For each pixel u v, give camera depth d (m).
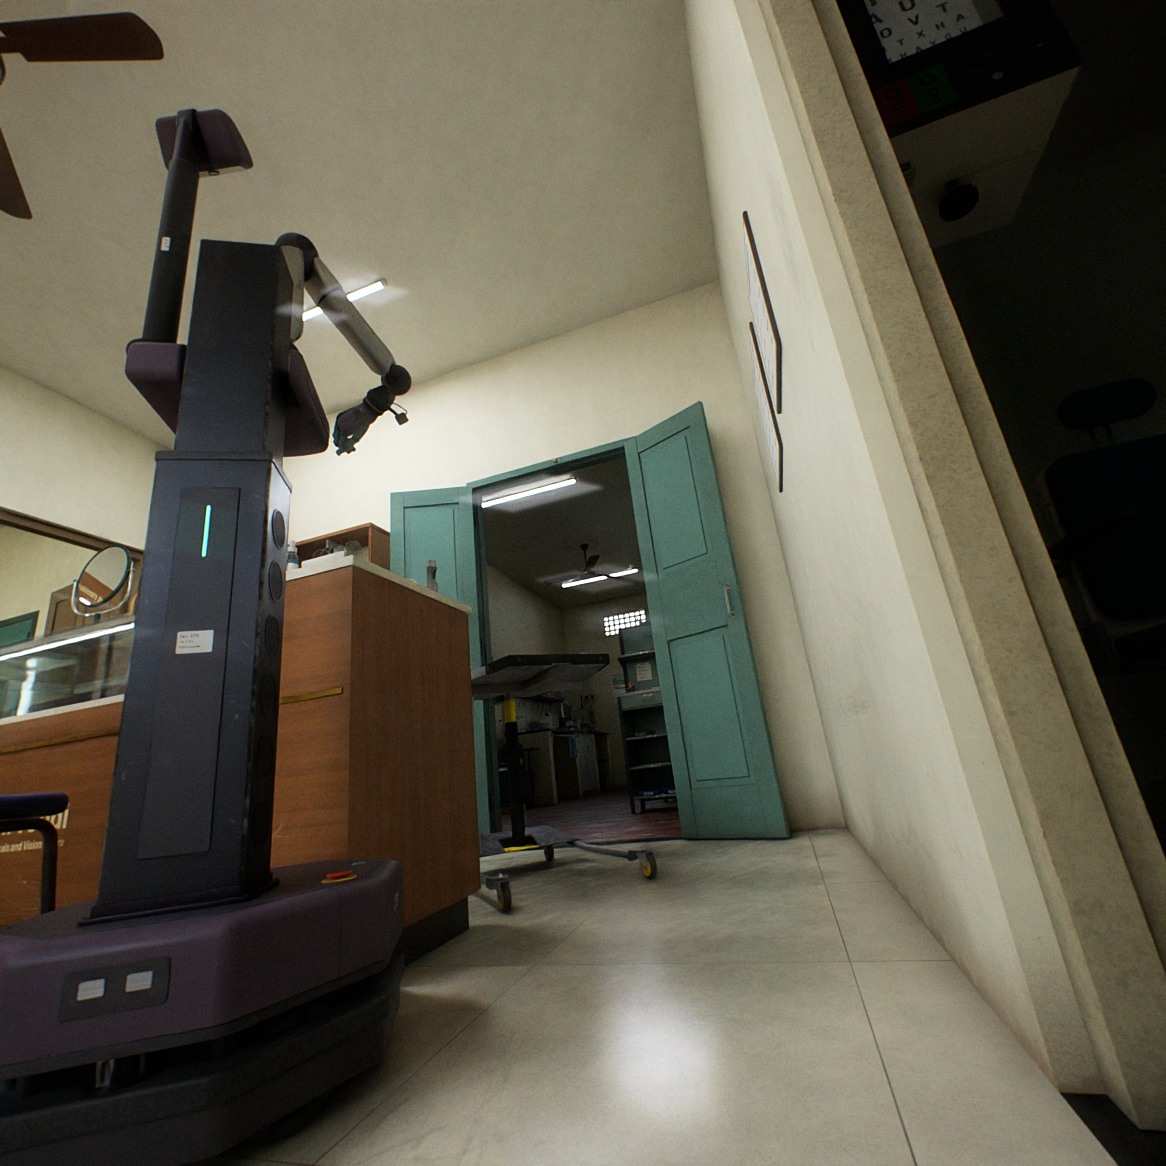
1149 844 0.570
